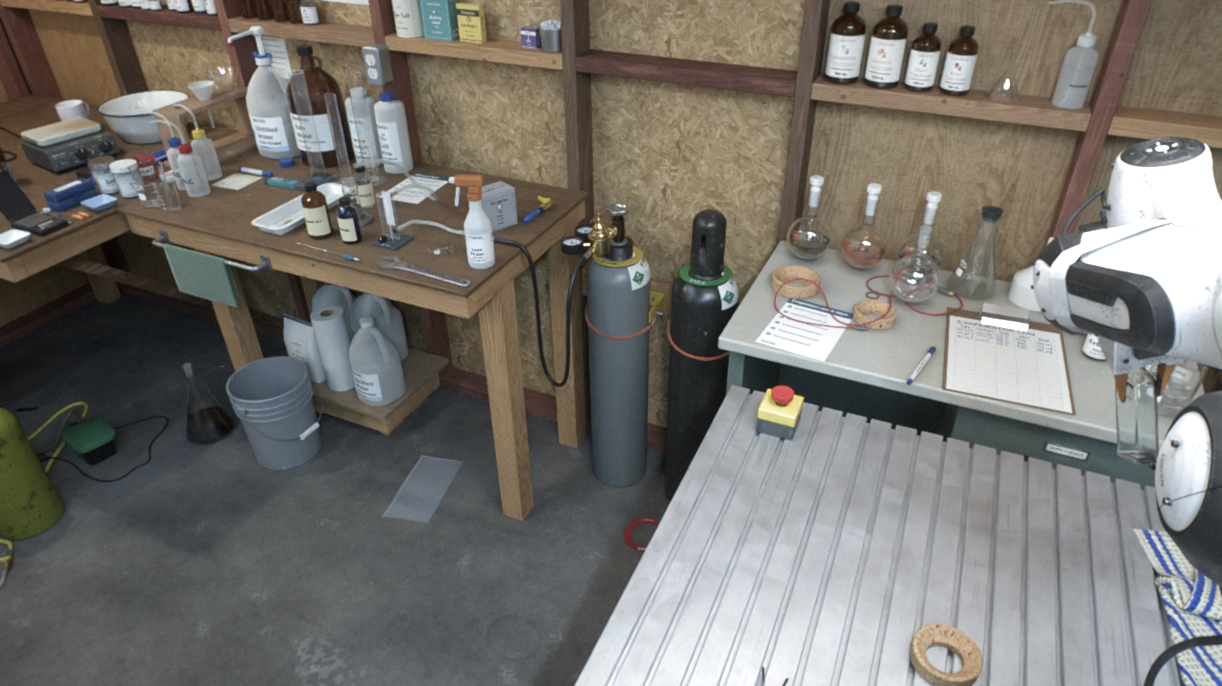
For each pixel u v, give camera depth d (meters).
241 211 2.145
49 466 2.594
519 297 2.667
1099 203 1.770
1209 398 0.438
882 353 1.611
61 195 2.146
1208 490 0.411
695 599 1.157
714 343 2.072
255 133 2.438
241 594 2.174
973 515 1.287
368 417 2.649
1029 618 1.122
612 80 2.120
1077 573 1.187
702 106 2.050
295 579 2.215
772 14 1.861
